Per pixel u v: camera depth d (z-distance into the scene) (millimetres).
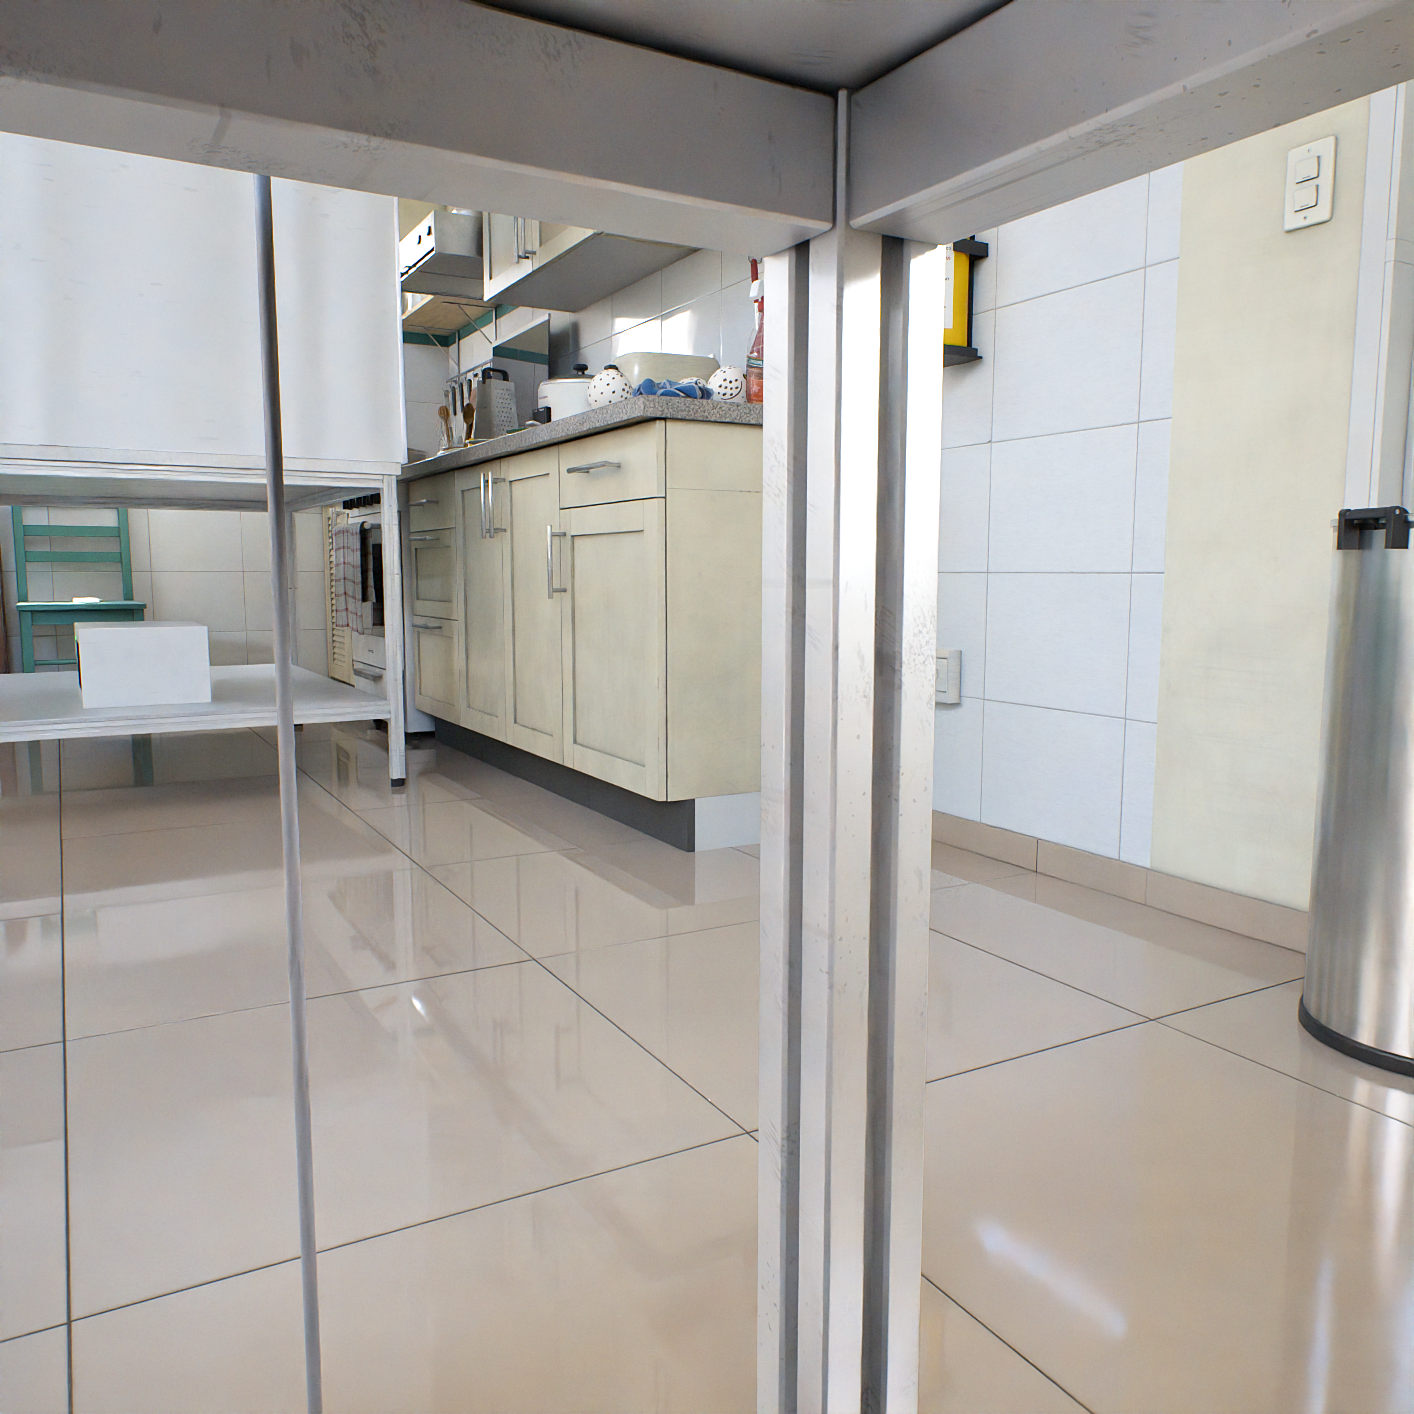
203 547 4778
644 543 2278
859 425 329
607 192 289
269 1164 1106
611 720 2484
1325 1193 1056
